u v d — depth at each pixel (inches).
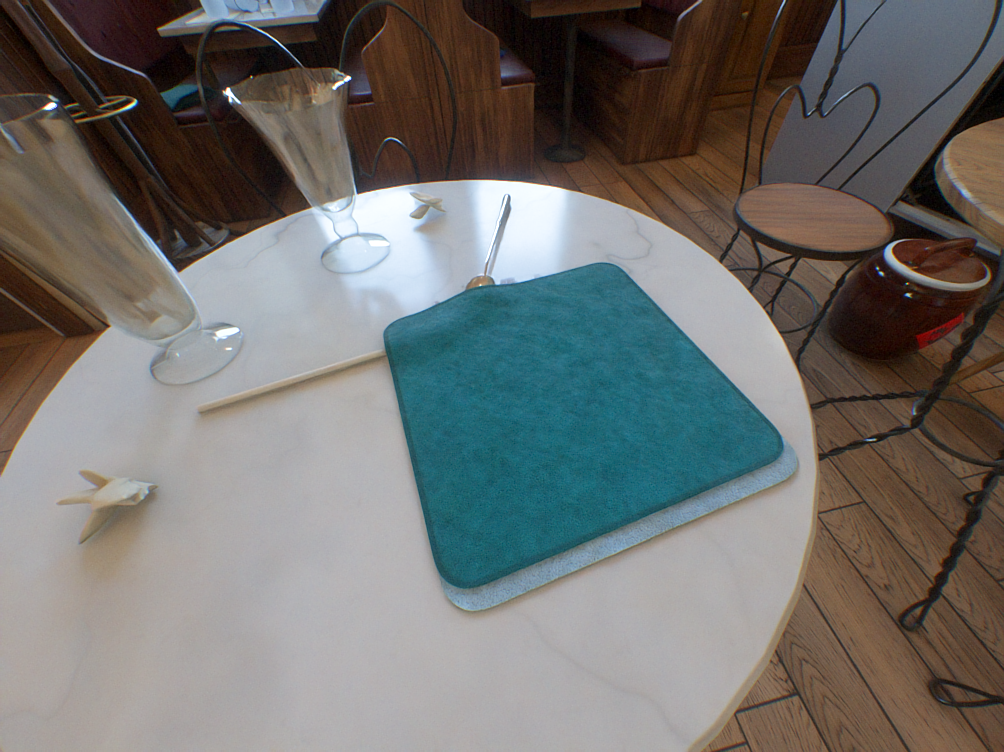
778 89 115.27
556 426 10.27
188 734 6.79
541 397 10.90
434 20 62.13
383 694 7.01
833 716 27.82
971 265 40.80
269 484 9.76
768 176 68.68
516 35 100.33
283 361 12.49
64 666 7.51
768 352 11.75
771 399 10.66
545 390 11.05
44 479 10.16
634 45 81.23
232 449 10.47
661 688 6.88
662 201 76.13
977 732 26.95
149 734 6.81
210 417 11.19
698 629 7.40
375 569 8.36
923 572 33.32
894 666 29.43
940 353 48.53
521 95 72.58
